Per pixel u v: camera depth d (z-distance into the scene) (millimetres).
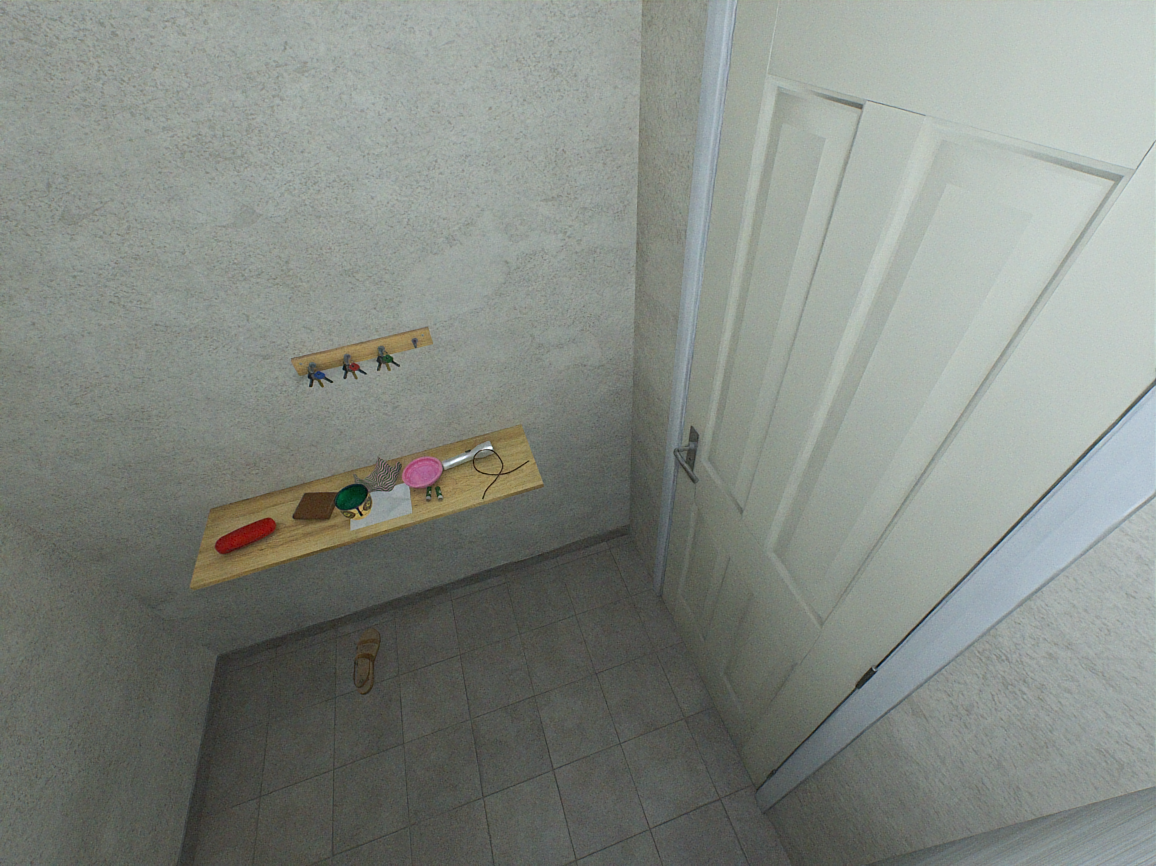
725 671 1645
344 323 1275
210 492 1494
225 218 1047
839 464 827
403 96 1002
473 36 973
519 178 1172
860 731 940
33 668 1289
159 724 1642
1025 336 502
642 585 2179
